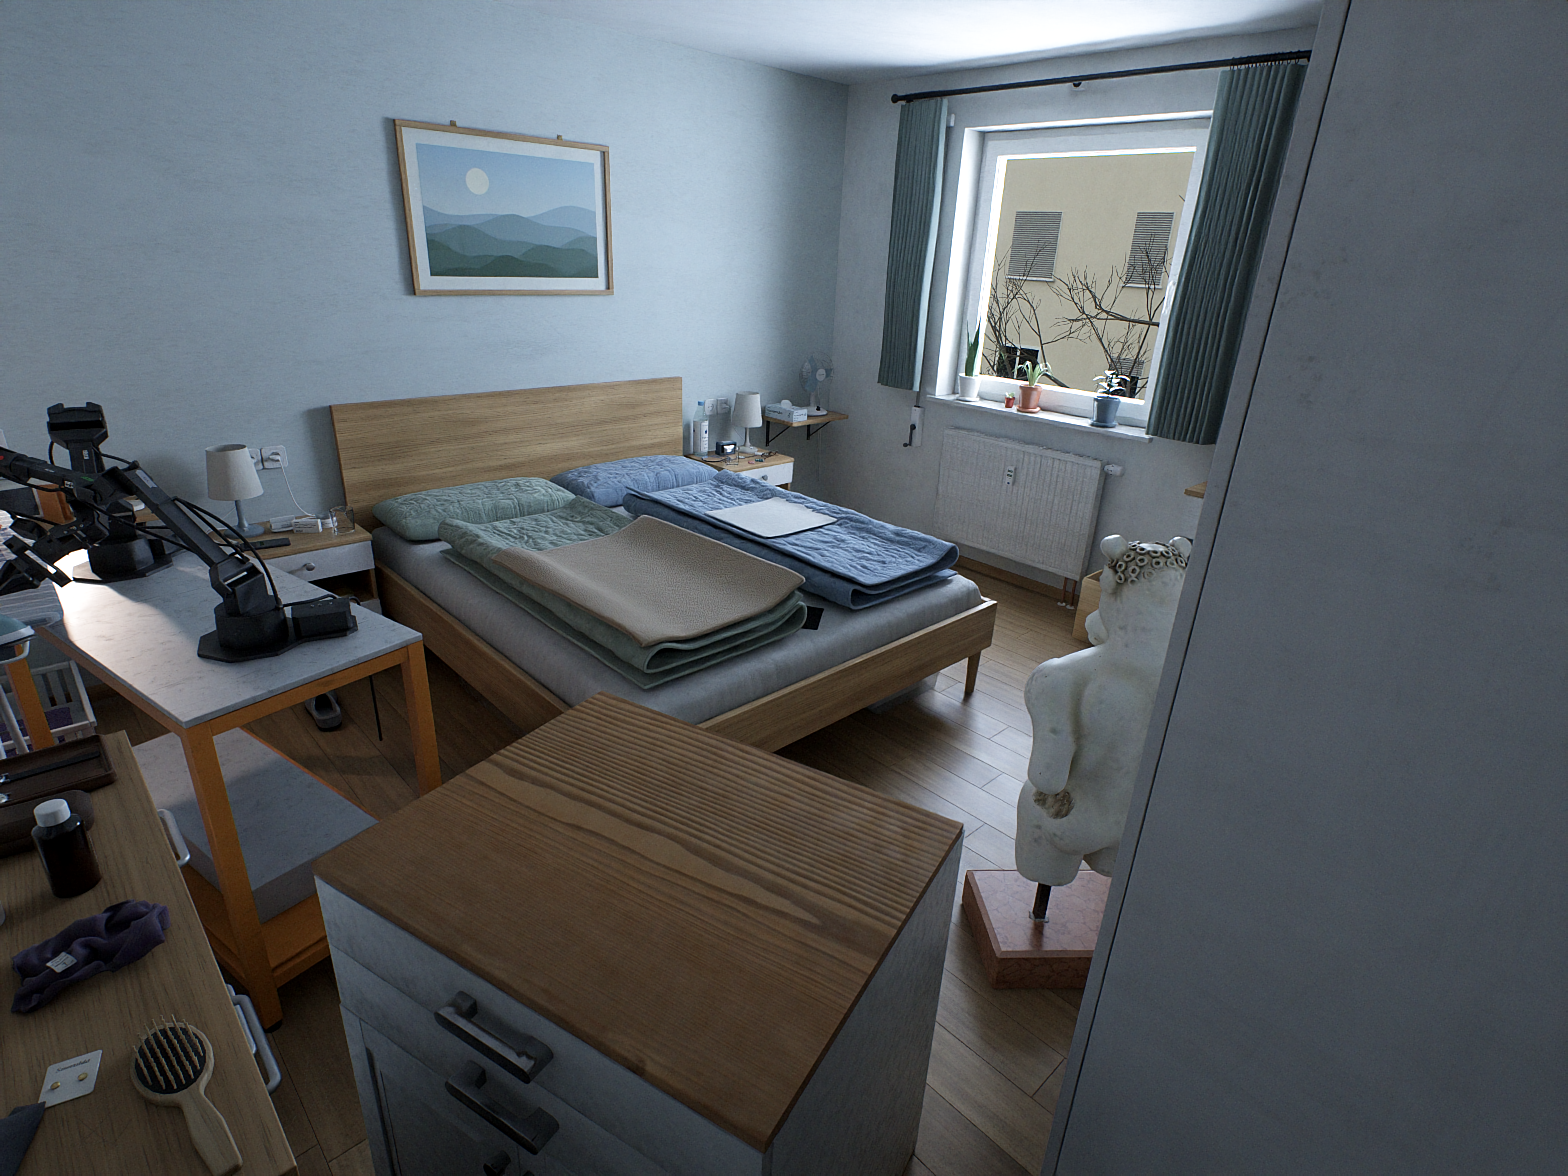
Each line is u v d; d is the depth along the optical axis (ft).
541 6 10.710
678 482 13.043
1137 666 5.624
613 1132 3.267
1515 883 2.244
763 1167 2.853
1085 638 12.632
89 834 3.952
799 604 8.476
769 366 15.615
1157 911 3.056
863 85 14.658
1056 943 6.580
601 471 12.704
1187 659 2.754
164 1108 2.755
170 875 3.730
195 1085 2.795
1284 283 2.307
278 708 5.403
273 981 5.853
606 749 4.894
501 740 9.509
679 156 13.019
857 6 10.044
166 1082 2.789
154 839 3.940
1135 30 10.507
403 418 11.229
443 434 11.665
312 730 9.528
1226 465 2.531
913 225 14.070
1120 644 5.693
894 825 4.365
